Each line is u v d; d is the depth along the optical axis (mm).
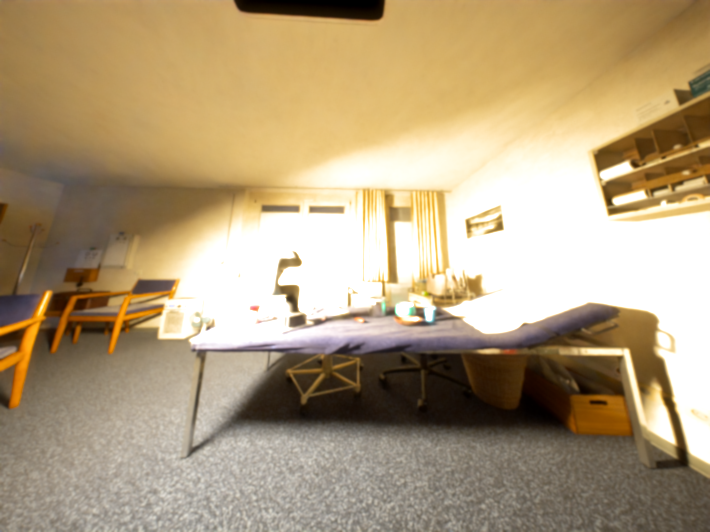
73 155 1863
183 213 2554
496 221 1806
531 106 1269
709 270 726
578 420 905
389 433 896
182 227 2519
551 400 1014
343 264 2612
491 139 1599
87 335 2119
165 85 1133
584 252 1120
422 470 734
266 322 1063
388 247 2682
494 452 806
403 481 696
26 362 1058
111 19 829
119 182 2468
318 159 1912
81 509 612
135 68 1035
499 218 1769
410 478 706
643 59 902
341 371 1420
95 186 2566
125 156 1876
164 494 653
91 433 888
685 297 777
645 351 881
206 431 902
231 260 2470
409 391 1197
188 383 1267
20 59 993
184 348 1799
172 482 689
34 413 1006
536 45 919
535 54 958
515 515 602
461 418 986
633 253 924
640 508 621
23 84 1131
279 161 1953
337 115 1352
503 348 818
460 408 1055
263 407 1056
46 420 961
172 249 2460
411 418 984
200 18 824
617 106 989
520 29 857
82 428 915
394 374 1384
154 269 2404
